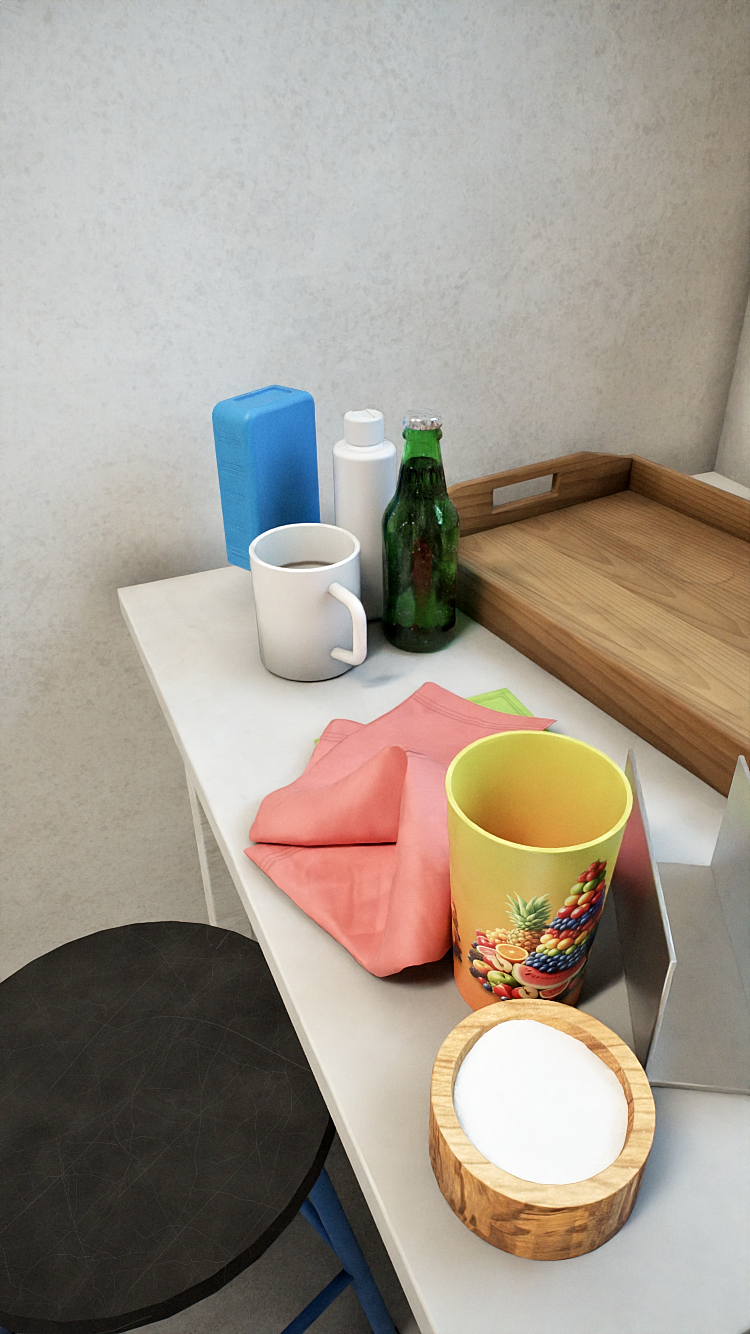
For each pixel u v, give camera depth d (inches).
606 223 34.46
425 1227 14.38
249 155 28.33
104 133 26.49
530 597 30.84
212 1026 30.07
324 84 28.21
